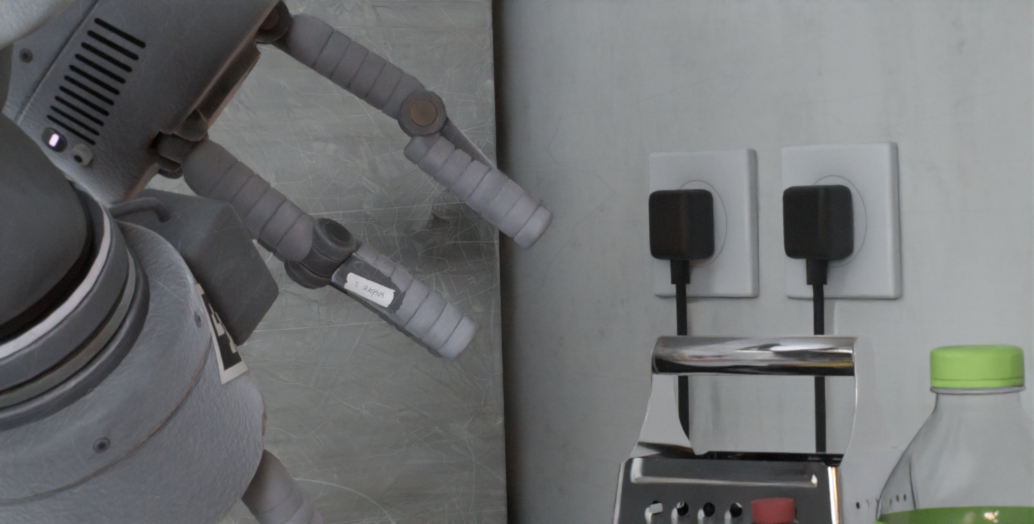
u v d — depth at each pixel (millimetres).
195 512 738
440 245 1742
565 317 1822
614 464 1791
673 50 1738
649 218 1709
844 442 1640
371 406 1711
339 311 1697
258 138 1663
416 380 1731
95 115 851
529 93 1842
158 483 727
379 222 1715
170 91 847
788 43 1663
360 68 887
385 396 1717
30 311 701
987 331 1556
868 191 1606
